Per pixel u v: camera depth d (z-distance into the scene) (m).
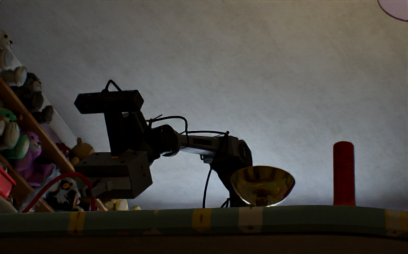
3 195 2.739
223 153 1.546
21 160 2.891
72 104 3.647
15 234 0.950
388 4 2.360
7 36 2.926
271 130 3.706
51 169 3.026
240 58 3.210
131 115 1.246
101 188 1.185
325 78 3.286
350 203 1.066
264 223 0.868
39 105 3.045
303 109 3.517
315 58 3.166
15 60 3.344
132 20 3.046
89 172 1.223
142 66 3.321
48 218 0.947
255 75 3.310
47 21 3.097
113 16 3.034
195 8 2.949
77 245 0.953
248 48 3.144
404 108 3.440
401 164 3.895
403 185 4.095
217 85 3.402
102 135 3.888
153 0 2.928
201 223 0.888
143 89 3.481
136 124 1.295
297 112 3.544
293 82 3.332
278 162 3.985
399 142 3.705
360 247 0.883
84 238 0.930
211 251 0.933
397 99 3.381
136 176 1.209
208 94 3.472
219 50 3.173
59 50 3.268
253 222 0.872
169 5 2.946
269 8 2.912
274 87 3.379
